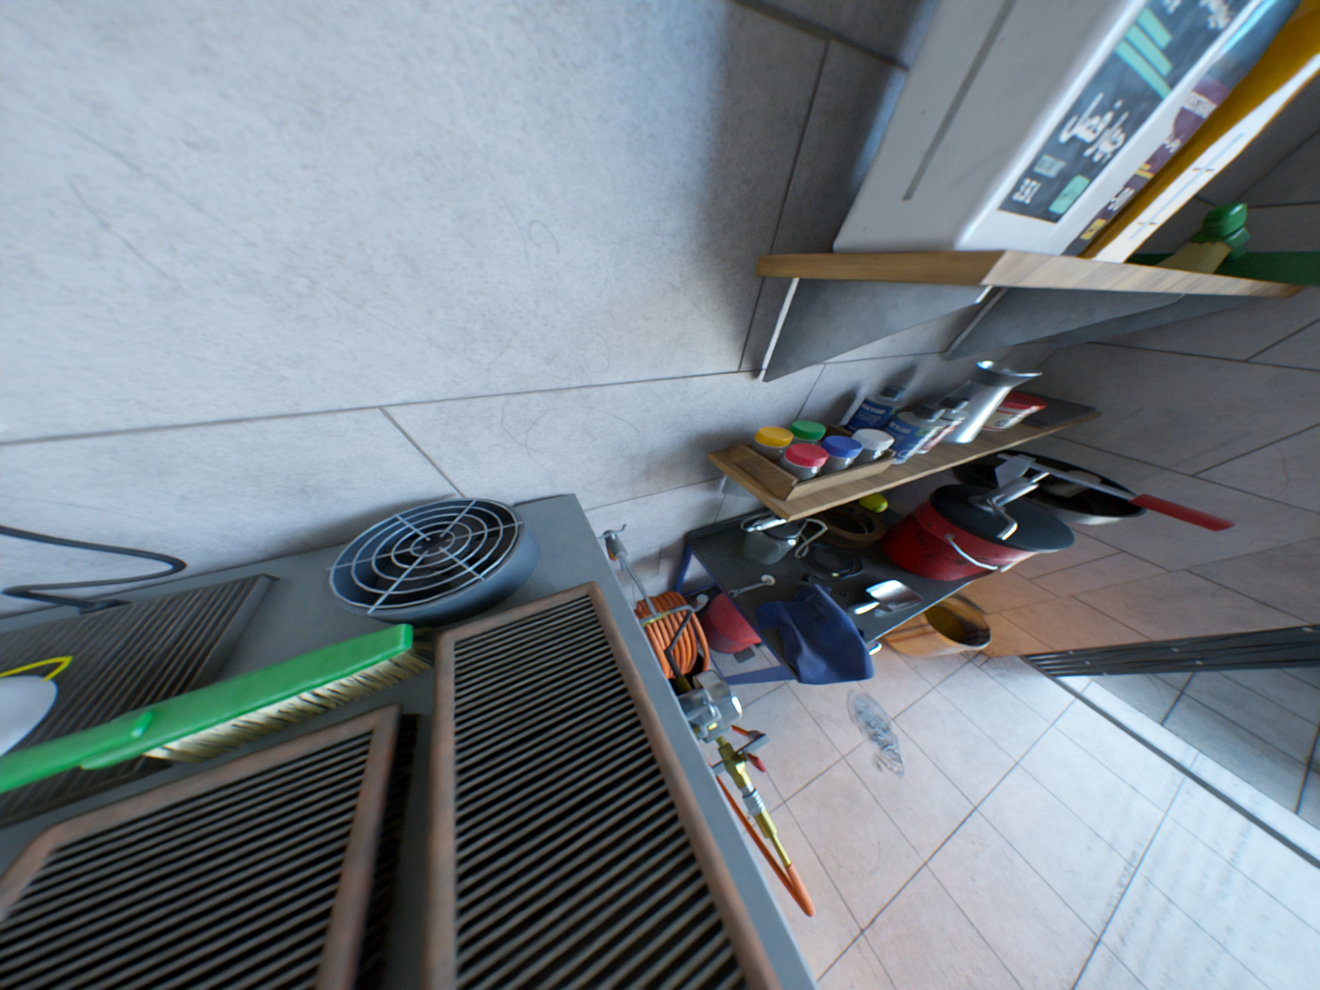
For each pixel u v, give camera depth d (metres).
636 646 0.278
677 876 0.147
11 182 0.138
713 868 0.148
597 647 0.245
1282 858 0.864
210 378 0.215
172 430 0.229
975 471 0.894
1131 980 0.703
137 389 0.206
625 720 0.209
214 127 0.147
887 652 1.305
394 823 0.179
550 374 0.311
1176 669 0.945
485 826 0.158
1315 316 0.541
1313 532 0.611
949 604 1.251
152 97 0.136
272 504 0.305
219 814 0.165
